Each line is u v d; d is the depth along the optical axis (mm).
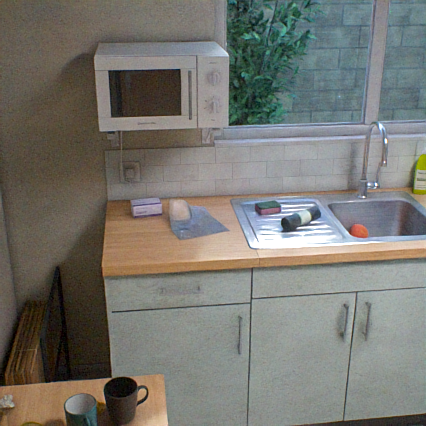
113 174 2595
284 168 2686
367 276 2263
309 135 2687
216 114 2184
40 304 2712
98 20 2358
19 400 1706
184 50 2199
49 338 2730
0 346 2431
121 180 2601
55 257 2718
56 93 2444
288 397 2435
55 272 2638
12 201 2593
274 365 2365
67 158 2552
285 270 2207
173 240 2276
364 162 2614
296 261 2175
